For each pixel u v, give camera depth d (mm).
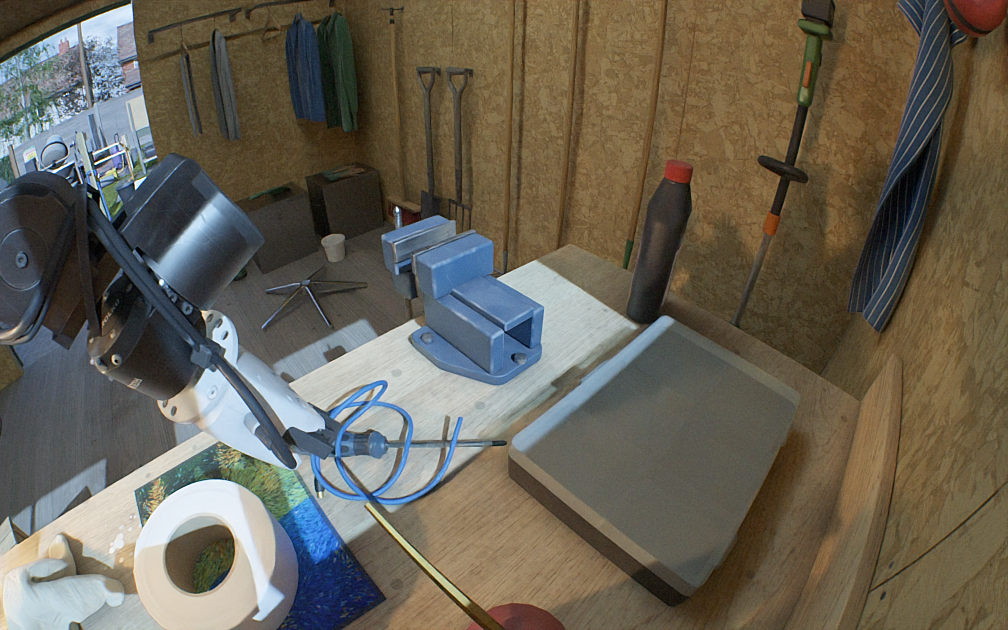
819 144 888
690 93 1117
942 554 133
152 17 1371
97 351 146
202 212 164
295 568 312
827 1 539
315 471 360
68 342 126
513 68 1507
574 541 356
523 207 1937
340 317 2094
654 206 517
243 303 2195
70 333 126
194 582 288
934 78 307
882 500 253
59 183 111
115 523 314
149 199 139
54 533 276
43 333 1944
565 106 1497
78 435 1347
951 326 271
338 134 2729
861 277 612
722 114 1076
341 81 2148
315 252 2652
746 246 1225
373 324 2052
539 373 528
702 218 1306
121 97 7603
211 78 1877
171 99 1761
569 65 1331
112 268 136
